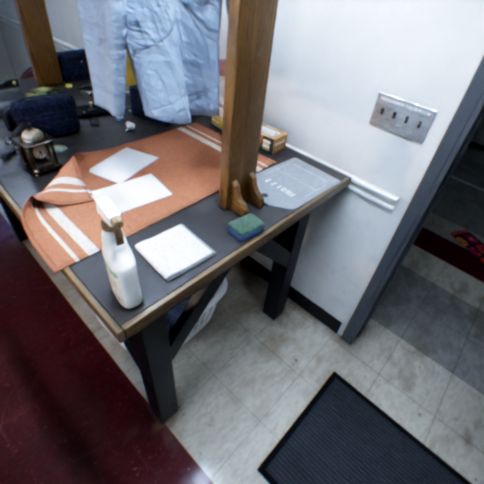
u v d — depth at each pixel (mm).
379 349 1777
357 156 1278
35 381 1442
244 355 1664
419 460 1370
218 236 947
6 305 1716
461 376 1704
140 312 724
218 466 1283
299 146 1445
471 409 1572
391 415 1511
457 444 1441
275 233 1023
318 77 1241
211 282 1068
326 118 1296
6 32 3334
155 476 1233
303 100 1329
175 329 1082
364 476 1305
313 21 1158
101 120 1464
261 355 1674
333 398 1537
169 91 885
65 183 1004
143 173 1154
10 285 1816
